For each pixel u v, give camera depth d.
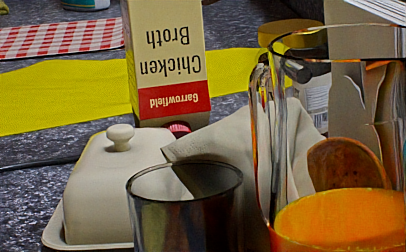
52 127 1.166
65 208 0.823
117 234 0.819
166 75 0.983
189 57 0.982
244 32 1.550
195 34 0.977
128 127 0.867
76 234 0.822
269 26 1.033
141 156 0.854
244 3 1.765
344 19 0.883
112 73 1.359
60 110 1.224
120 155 0.861
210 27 1.603
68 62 1.390
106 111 1.202
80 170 0.836
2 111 1.240
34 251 0.841
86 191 0.814
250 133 0.737
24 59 1.498
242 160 0.731
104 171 0.826
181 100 0.992
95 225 0.818
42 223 0.897
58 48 1.521
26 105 1.257
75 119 1.184
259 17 1.645
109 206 0.813
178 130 0.998
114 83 1.319
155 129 0.922
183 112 0.996
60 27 1.659
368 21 0.832
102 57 1.471
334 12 0.904
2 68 1.456
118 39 1.531
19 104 1.264
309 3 1.561
